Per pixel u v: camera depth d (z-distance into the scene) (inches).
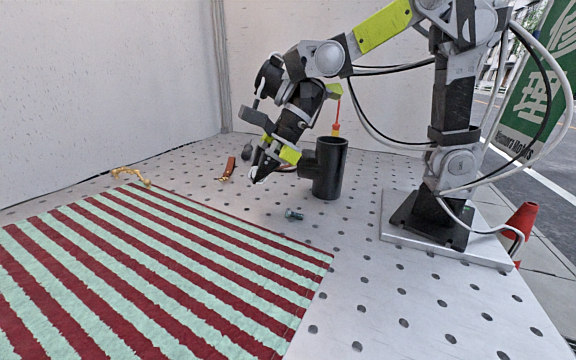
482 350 10.35
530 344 10.68
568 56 36.05
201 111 36.75
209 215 18.69
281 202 21.17
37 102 19.12
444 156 15.57
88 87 22.51
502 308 12.30
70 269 13.29
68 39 20.46
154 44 27.95
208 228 17.19
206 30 35.06
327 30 31.91
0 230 16.01
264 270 13.83
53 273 12.99
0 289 11.96
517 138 44.50
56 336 10.04
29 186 19.73
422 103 31.54
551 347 10.60
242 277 13.30
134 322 10.73
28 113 18.73
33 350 9.52
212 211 19.22
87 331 10.28
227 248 15.37
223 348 9.90
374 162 31.84
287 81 15.00
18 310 11.00
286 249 15.53
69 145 21.81
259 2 33.22
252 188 23.40
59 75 20.38
